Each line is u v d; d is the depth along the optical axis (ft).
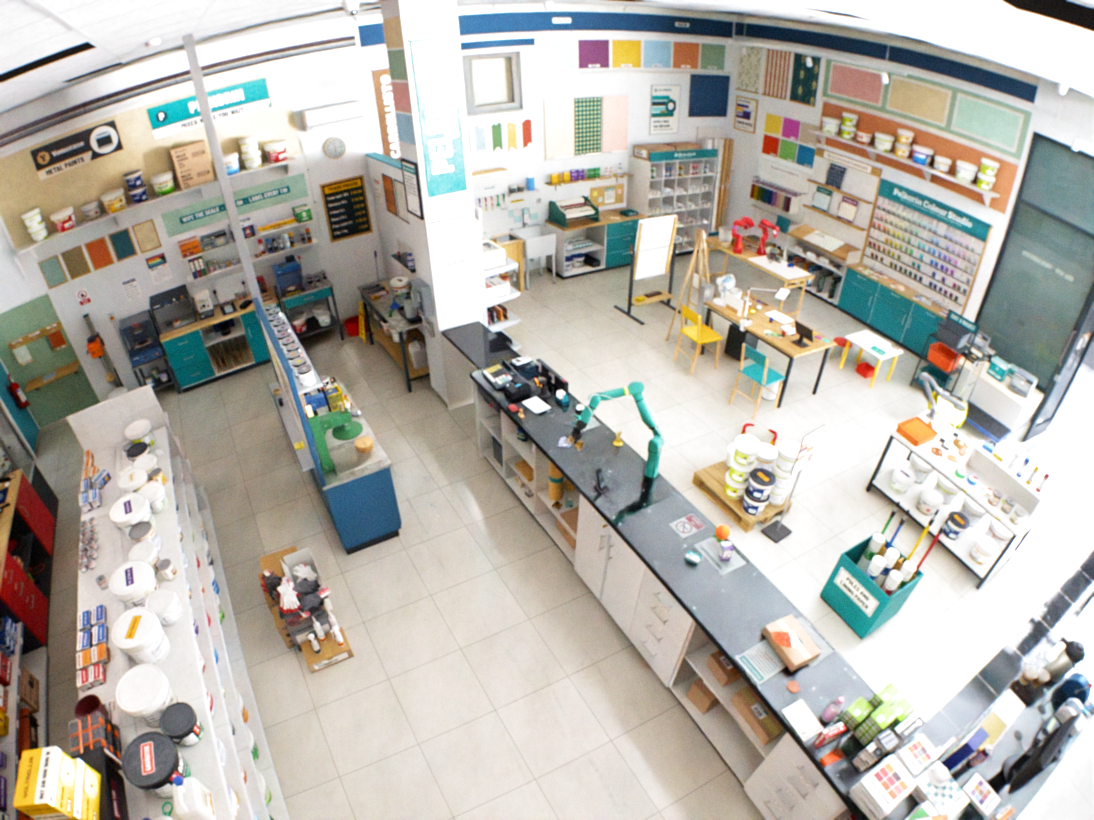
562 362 24.253
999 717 8.530
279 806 12.224
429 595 16.517
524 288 29.713
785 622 10.625
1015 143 15.065
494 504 18.749
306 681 14.934
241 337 26.857
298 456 15.603
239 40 18.092
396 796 12.693
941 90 16.747
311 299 25.276
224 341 26.609
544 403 16.458
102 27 5.807
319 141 22.279
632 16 22.600
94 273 21.849
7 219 18.612
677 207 29.500
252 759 11.891
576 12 21.769
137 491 14.017
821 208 25.541
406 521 18.577
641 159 27.476
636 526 13.036
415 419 22.269
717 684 11.892
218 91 19.168
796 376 22.595
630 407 21.720
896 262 23.253
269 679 15.051
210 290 24.712
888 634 14.030
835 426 20.180
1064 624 13.167
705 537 12.631
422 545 17.824
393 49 13.948
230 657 15.057
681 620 11.940
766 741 10.696
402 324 21.676
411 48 13.353
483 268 19.102
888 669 13.336
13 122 16.316
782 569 15.939
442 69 14.062
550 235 27.754
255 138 20.518
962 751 7.892
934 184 19.502
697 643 12.364
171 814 8.781
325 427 15.213
